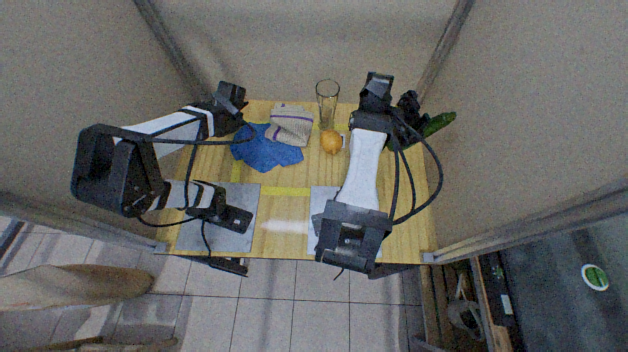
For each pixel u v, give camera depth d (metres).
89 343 1.242
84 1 0.500
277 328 1.398
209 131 0.532
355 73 0.835
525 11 0.442
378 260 0.715
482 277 0.812
